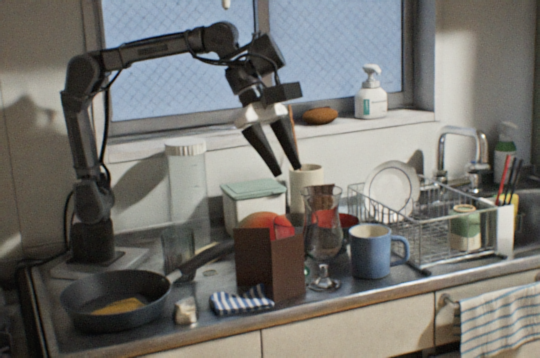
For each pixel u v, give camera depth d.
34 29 1.560
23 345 1.350
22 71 1.569
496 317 1.459
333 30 1.914
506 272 1.495
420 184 1.922
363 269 1.453
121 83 1.777
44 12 1.560
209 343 1.294
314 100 1.936
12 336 1.387
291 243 1.372
